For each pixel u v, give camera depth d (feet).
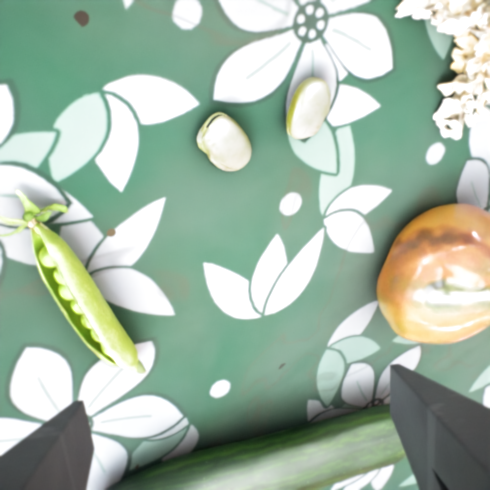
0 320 0.901
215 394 1.166
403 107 1.033
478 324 1.100
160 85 0.832
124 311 0.987
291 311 1.149
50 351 0.963
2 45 0.728
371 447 1.276
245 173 0.958
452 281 1.074
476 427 0.289
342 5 0.895
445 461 0.299
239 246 1.022
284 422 1.296
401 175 1.104
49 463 0.309
